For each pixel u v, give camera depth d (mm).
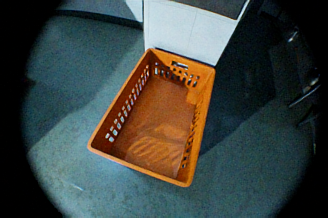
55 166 766
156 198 771
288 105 1248
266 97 1261
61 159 793
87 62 1192
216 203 791
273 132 1084
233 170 901
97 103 1013
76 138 871
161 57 683
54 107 950
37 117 892
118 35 1421
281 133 1090
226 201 801
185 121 710
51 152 801
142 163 589
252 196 828
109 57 1250
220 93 1206
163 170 586
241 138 1023
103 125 465
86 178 768
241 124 1082
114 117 531
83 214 669
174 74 823
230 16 453
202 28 537
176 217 733
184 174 478
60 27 1414
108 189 759
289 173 925
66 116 932
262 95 1266
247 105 1182
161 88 792
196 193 809
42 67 1110
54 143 831
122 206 726
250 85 1306
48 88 1018
